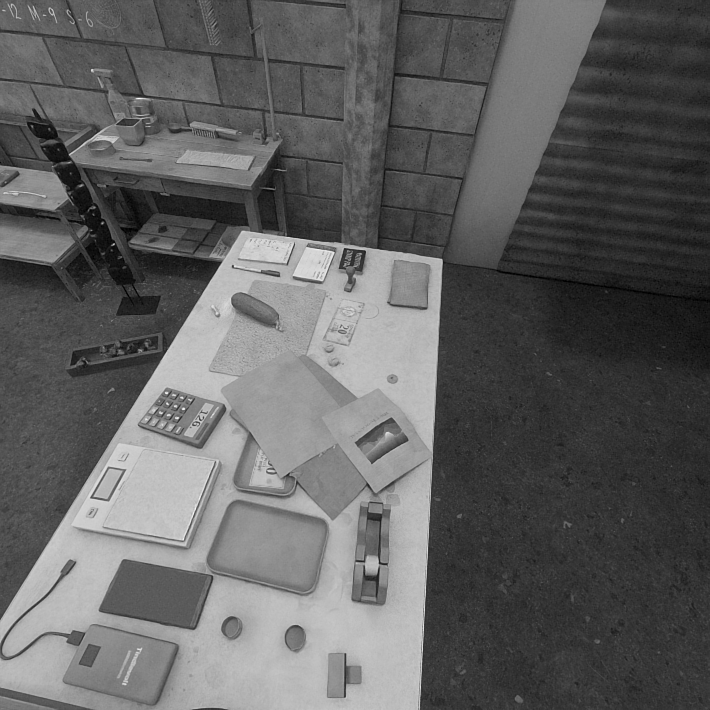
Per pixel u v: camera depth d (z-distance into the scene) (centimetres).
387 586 60.0
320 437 79.0
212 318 99.7
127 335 197.8
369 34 134.2
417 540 68.9
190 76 176.6
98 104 193.4
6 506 144.4
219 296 104.8
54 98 194.8
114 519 65.9
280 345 94.8
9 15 169.9
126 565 63.6
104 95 189.6
